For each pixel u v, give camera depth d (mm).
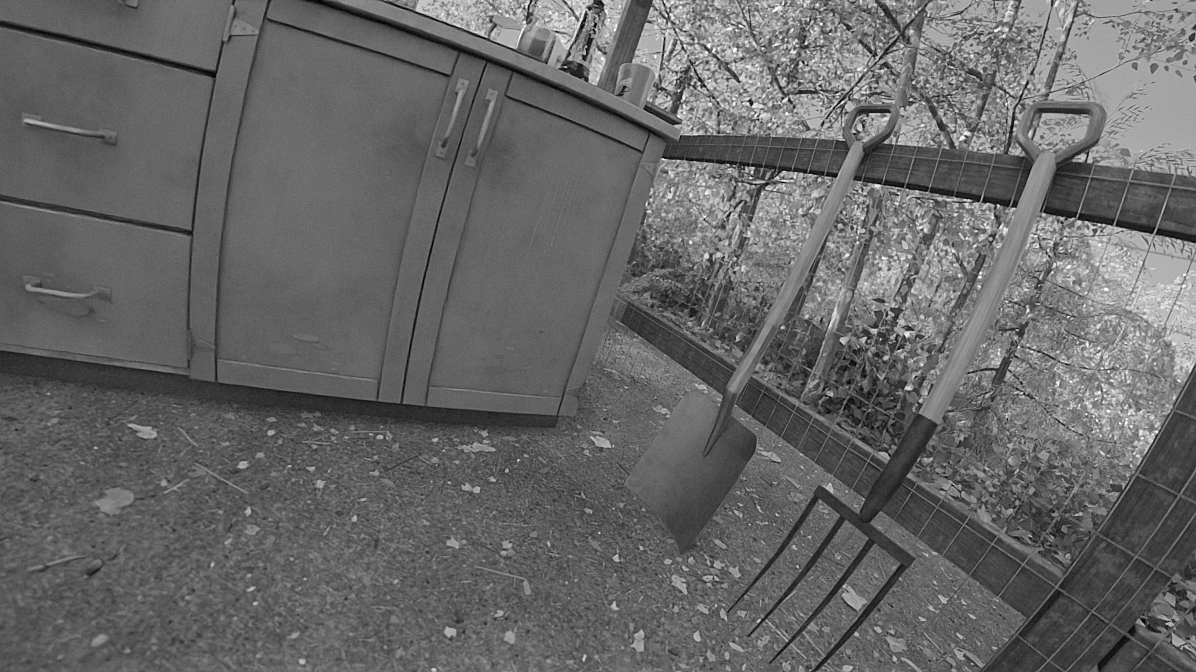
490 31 986
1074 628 354
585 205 881
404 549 581
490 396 935
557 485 896
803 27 3400
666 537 820
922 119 3951
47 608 266
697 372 1135
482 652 459
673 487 892
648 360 2097
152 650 291
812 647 590
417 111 663
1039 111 479
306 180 617
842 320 2254
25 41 336
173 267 550
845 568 836
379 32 577
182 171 512
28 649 229
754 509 1016
